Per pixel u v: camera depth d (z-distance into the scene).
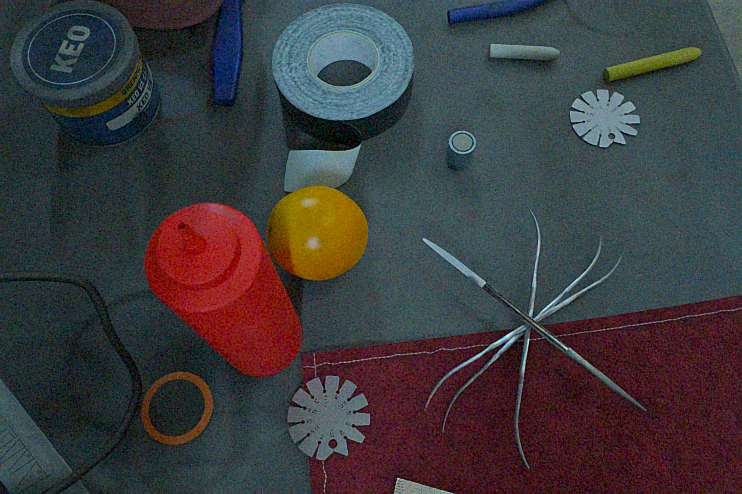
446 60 0.525
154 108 0.502
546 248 0.461
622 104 0.506
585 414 0.412
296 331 0.410
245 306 0.300
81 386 0.430
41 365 0.436
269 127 0.504
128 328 0.445
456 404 0.416
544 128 0.499
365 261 0.460
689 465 0.399
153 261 0.293
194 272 0.279
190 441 0.415
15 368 0.436
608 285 0.449
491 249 0.461
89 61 0.446
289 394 0.425
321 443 0.408
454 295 0.449
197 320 0.298
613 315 0.437
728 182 0.478
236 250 0.284
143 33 0.542
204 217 0.289
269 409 0.422
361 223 0.420
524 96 0.510
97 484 0.407
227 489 0.404
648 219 0.468
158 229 0.299
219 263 0.280
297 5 0.550
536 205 0.474
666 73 0.516
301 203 0.405
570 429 0.409
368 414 0.414
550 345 0.430
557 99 0.509
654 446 0.404
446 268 0.457
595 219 0.469
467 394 0.419
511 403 0.416
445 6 0.547
